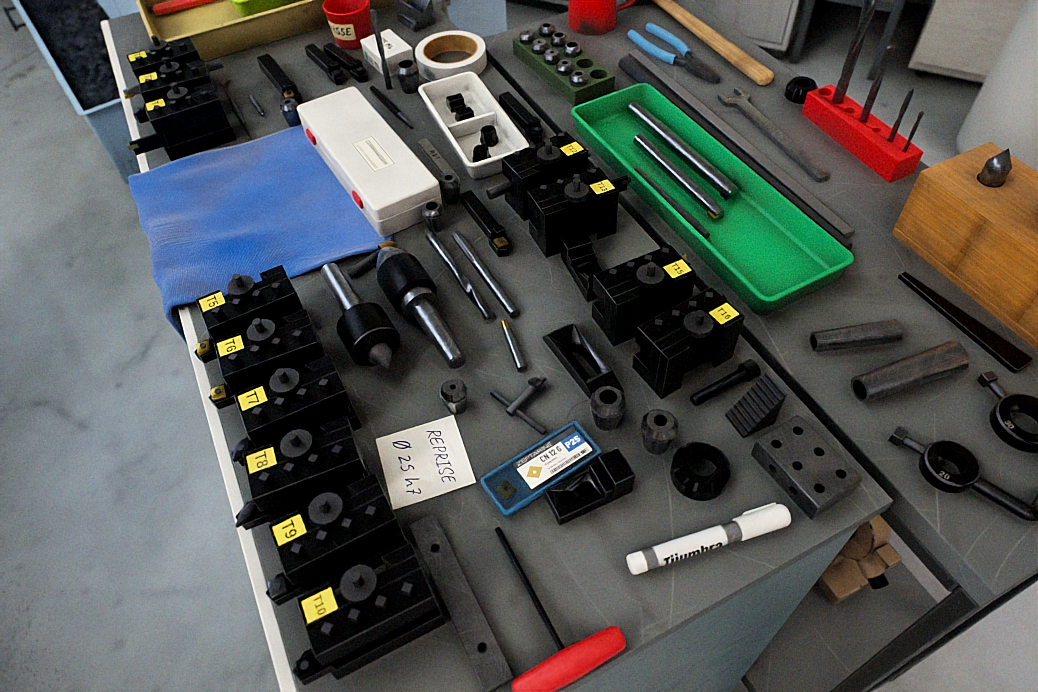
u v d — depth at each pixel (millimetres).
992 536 601
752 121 968
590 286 761
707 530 587
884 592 1230
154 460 1813
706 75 1029
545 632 557
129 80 1089
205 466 1795
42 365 2025
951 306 748
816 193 876
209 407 706
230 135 971
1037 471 636
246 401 629
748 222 847
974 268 743
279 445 648
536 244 825
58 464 1820
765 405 639
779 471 613
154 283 2206
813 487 595
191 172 926
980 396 686
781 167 910
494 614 568
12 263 2293
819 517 604
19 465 1824
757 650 948
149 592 1601
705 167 882
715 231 840
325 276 765
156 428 1873
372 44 1061
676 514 612
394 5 1192
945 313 745
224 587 1600
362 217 865
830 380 706
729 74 1045
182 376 1976
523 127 960
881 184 881
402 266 744
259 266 821
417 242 837
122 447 1842
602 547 598
